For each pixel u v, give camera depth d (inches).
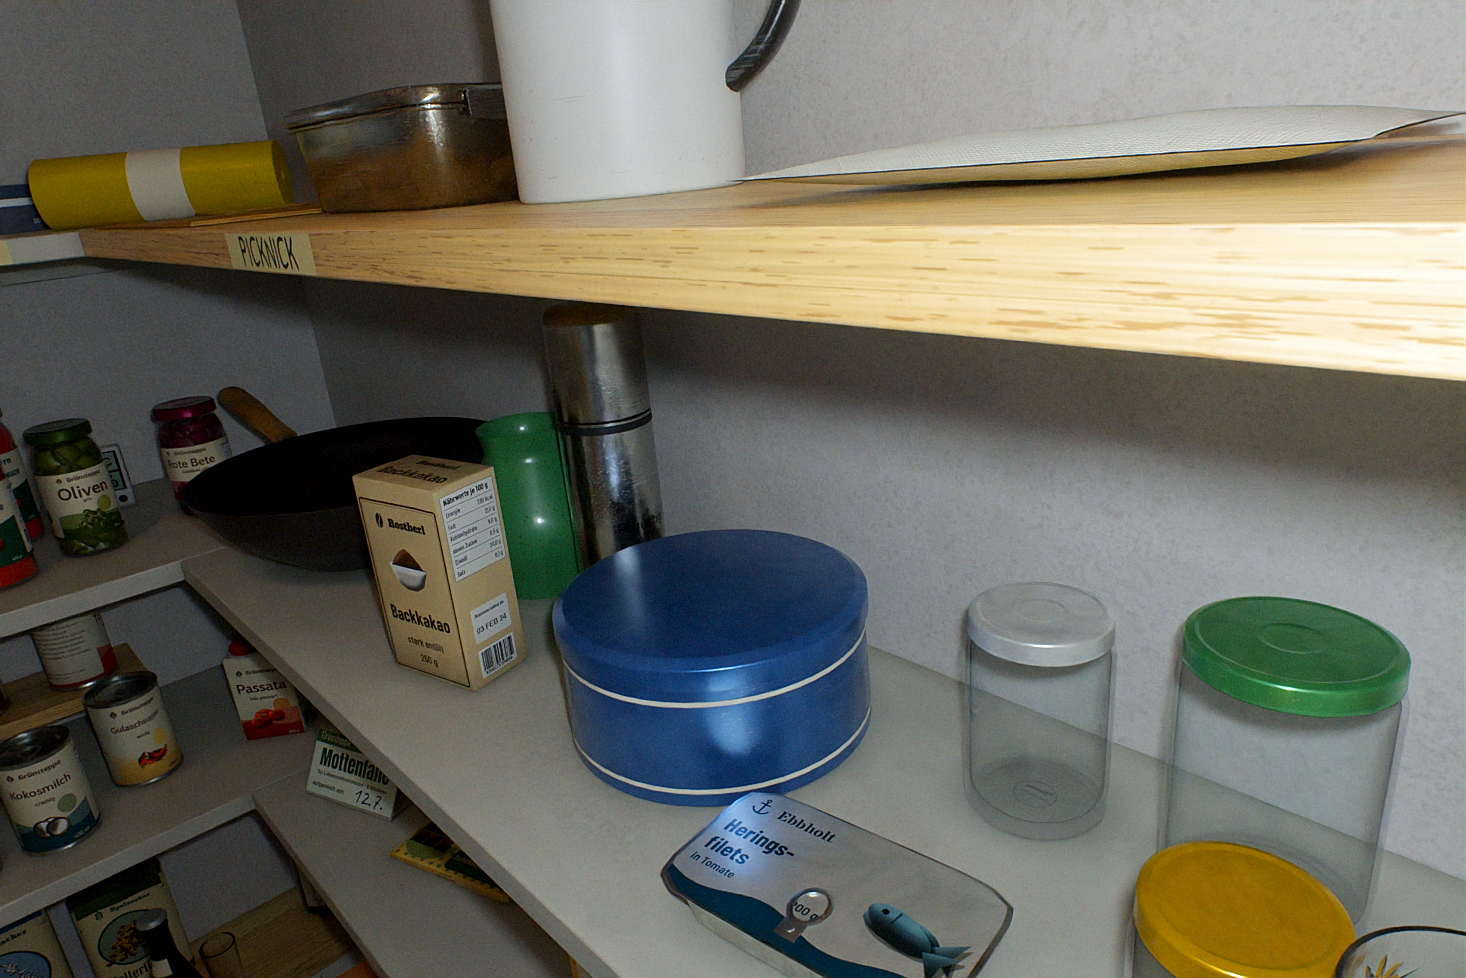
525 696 25.70
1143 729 21.10
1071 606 18.63
